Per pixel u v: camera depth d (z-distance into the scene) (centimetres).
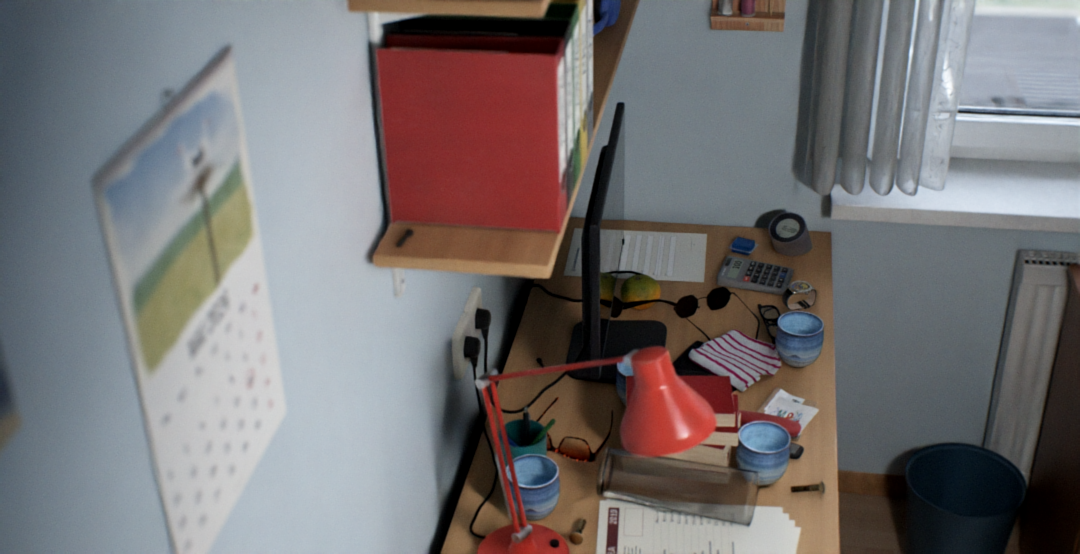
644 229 302.8
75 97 97.8
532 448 220.0
